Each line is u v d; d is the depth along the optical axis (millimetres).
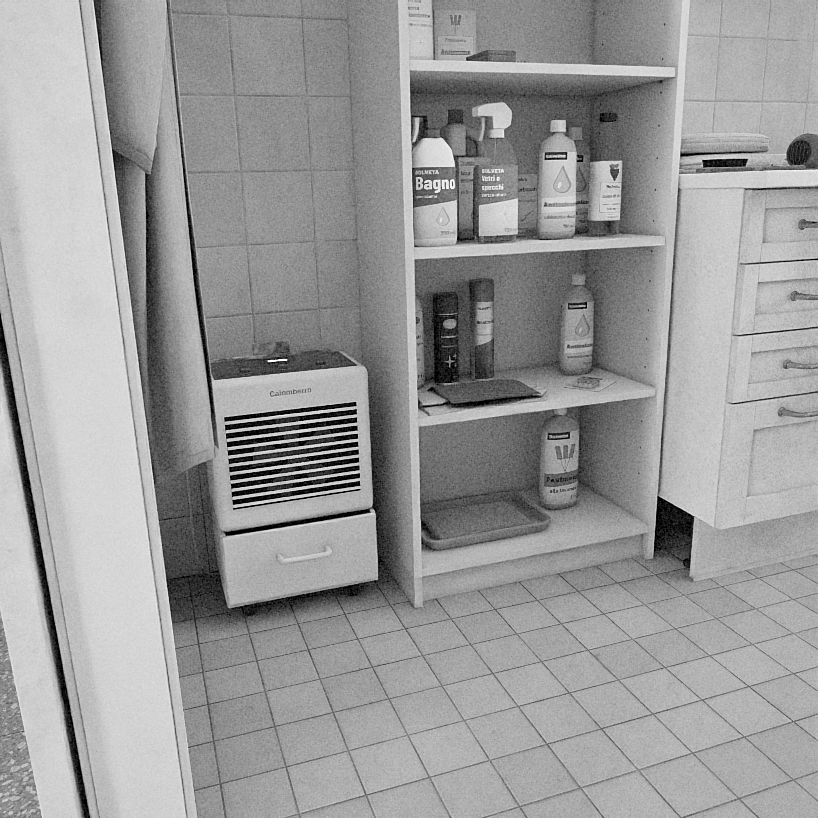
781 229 1465
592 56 1772
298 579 1573
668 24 1518
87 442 818
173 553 1763
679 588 1671
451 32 1600
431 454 1896
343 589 1709
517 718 1276
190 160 1564
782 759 1166
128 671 899
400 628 1550
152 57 995
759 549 1743
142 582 877
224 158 1585
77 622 864
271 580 1553
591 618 1565
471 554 1664
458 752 1203
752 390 1532
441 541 1667
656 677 1371
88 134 745
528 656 1444
